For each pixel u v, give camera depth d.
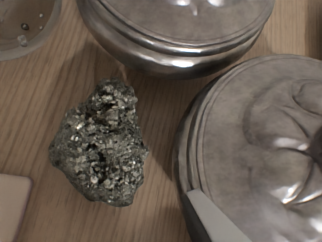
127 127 0.137
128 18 0.127
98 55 0.183
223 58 0.145
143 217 0.153
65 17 0.189
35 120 0.162
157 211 0.156
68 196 0.151
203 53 0.132
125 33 0.129
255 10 0.140
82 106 0.143
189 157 0.113
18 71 0.170
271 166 0.099
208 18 0.130
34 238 0.141
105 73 0.180
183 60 0.139
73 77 0.175
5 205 0.136
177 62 0.139
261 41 0.211
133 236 0.149
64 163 0.134
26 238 0.141
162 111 0.177
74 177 0.133
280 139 0.102
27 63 0.173
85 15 0.143
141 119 0.173
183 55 0.132
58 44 0.181
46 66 0.175
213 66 0.146
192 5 0.127
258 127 0.107
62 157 0.135
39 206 0.147
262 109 0.111
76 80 0.175
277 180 0.097
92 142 0.134
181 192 0.120
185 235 0.154
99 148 0.134
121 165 0.132
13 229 0.134
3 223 0.134
